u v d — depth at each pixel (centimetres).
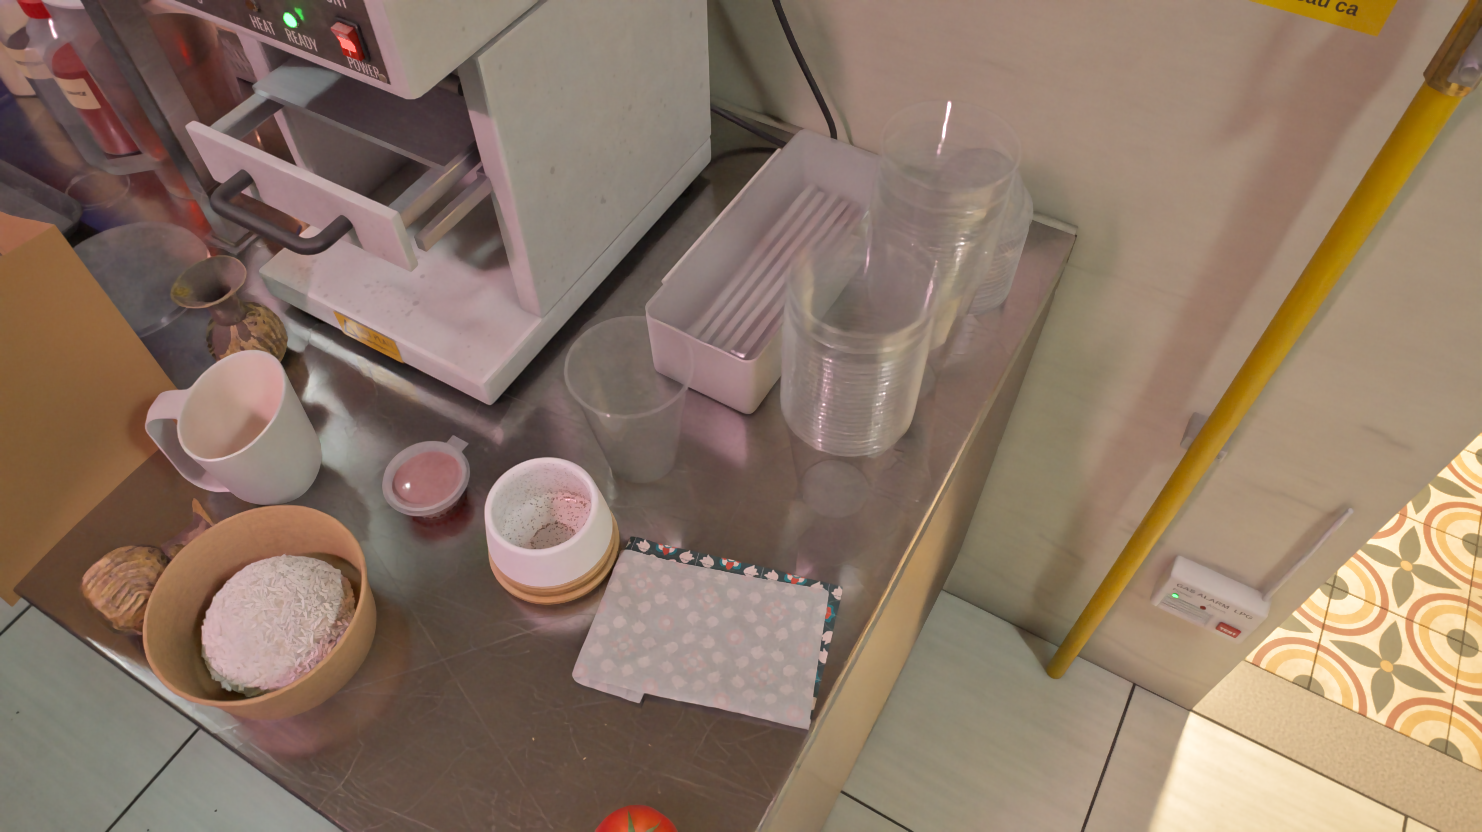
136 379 77.0
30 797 141.9
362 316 84.1
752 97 105.5
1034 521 134.2
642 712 68.2
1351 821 138.6
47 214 98.2
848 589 73.6
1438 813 139.1
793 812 78.3
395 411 83.7
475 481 79.5
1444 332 83.9
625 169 85.6
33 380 70.1
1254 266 88.9
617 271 93.1
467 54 62.3
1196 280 93.2
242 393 75.8
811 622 71.8
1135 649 144.0
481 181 72.0
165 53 80.9
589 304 90.7
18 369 68.7
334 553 74.4
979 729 147.1
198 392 72.6
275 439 71.0
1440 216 77.1
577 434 82.1
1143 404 108.2
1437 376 87.2
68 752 145.8
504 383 82.4
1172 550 123.5
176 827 139.5
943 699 149.8
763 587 73.5
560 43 70.2
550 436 82.0
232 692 68.5
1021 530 137.3
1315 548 108.5
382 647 71.1
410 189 69.2
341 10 56.7
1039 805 140.5
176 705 68.7
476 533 76.6
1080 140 88.9
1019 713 148.4
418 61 58.7
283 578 68.0
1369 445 96.4
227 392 74.9
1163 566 126.7
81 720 148.7
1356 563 162.7
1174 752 144.7
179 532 76.9
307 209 71.8
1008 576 147.5
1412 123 68.2
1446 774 142.3
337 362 86.9
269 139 105.2
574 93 74.2
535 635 71.6
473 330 83.0
